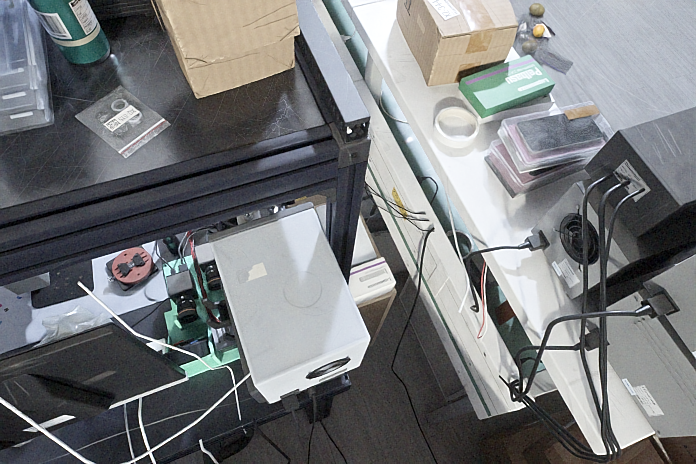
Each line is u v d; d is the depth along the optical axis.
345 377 1.094
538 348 0.716
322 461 1.667
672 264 0.782
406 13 0.980
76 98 0.520
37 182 0.468
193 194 0.476
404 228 1.212
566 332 0.735
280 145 0.502
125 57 0.552
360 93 1.265
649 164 0.570
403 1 0.983
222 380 1.054
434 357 1.591
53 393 0.623
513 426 1.755
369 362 1.836
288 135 0.508
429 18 0.882
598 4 2.930
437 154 0.884
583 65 2.674
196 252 1.130
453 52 0.887
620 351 0.676
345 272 0.861
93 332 0.570
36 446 0.977
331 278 0.650
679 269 0.548
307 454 1.675
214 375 1.059
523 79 0.909
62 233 0.454
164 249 1.196
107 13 0.563
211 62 0.493
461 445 1.715
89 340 0.567
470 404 1.236
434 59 0.894
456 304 1.032
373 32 1.031
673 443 1.453
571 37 2.778
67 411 0.696
